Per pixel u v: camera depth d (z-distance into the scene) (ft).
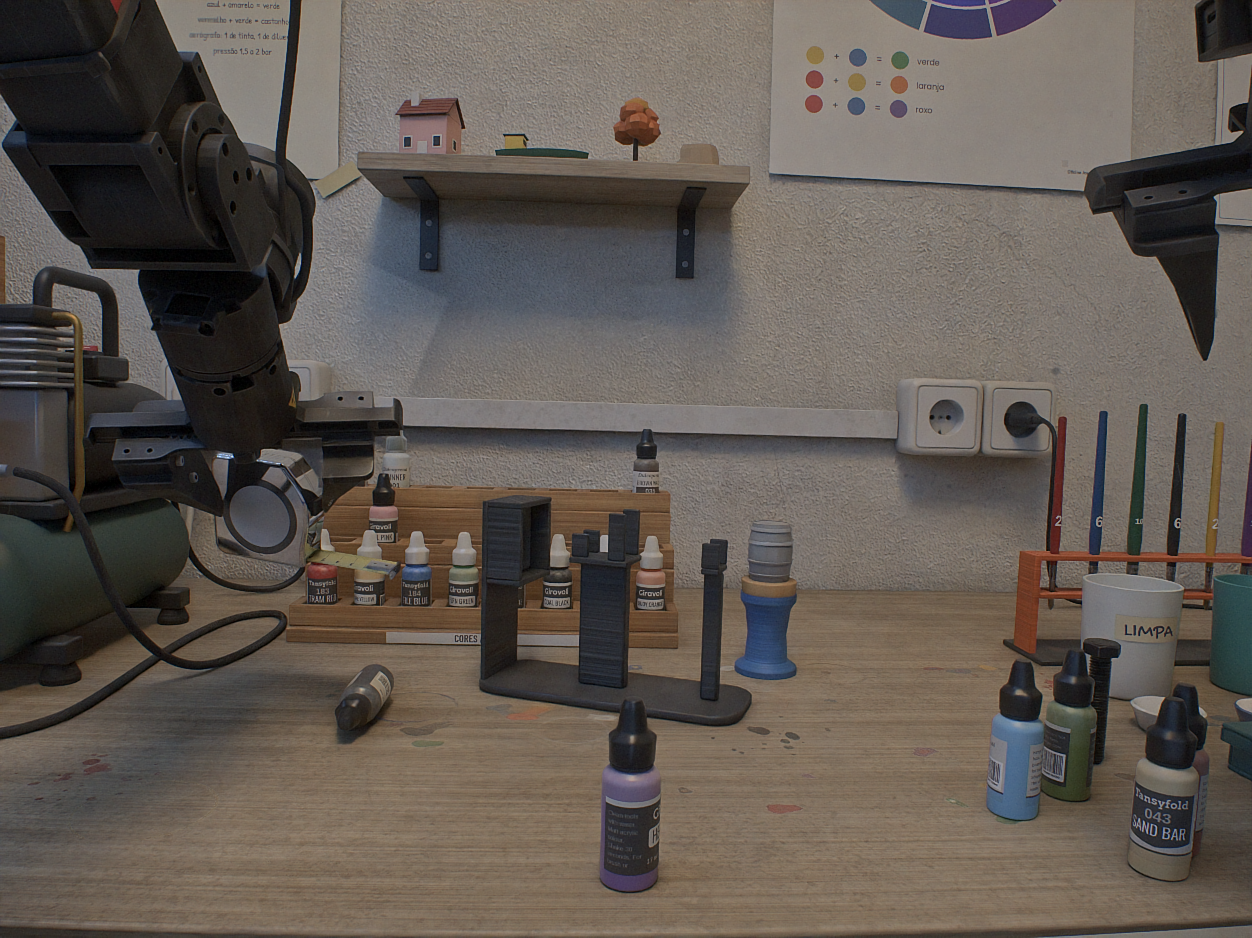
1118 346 3.248
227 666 2.100
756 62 3.102
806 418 3.155
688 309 3.156
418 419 3.085
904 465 3.240
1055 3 3.128
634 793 1.155
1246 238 3.242
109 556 2.134
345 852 1.248
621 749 1.164
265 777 1.488
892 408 3.221
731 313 3.165
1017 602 2.427
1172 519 2.386
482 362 3.133
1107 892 1.182
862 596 3.133
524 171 2.723
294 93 3.014
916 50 3.114
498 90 3.064
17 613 1.803
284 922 1.069
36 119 1.007
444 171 2.711
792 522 3.234
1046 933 1.105
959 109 3.138
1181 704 1.215
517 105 3.071
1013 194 3.184
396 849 1.263
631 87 3.086
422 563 2.390
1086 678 1.471
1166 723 1.219
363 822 1.341
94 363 2.194
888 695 2.029
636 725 1.170
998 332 3.220
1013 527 3.279
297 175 1.485
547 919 1.100
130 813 1.333
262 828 1.308
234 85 3.002
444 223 3.089
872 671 2.217
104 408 2.158
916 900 1.161
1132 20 3.148
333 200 3.063
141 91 1.006
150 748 1.588
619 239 3.125
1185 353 3.263
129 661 2.107
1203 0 1.187
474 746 1.661
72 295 3.041
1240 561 2.366
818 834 1.345
